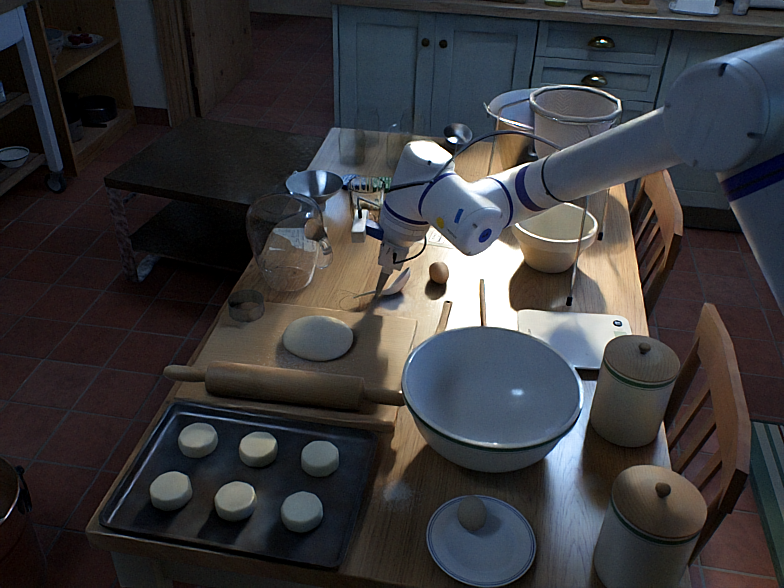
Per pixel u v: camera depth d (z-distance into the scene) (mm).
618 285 1629
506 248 1741
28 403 2366
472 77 3124
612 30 2920
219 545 1047
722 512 1117
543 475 1187
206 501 1126
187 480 1125
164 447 1211
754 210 825
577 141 1460
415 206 1372
